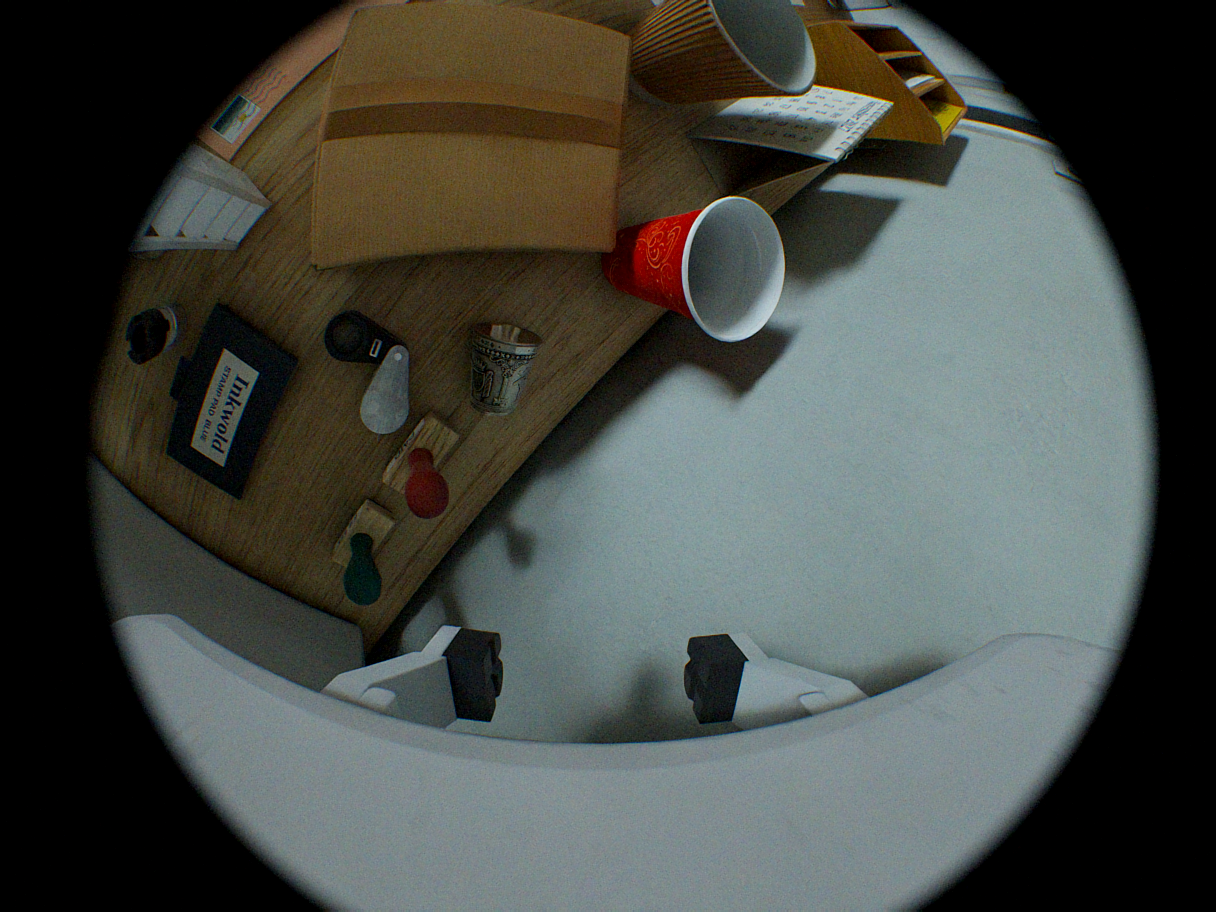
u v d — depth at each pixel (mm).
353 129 83
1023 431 111
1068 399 94
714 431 224
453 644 70
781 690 62
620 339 278
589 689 178
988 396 131
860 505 153
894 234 219
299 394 166
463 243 142
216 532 152
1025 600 83
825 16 162
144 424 90
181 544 120
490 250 160
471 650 70
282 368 144
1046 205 118
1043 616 73
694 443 228
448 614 269
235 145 62
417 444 214
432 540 268
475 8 69
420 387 213
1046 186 118
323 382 173
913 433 152
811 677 60
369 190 105
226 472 139
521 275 214
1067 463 87
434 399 222
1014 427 115
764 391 219
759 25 109
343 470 204
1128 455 54
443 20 67
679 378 265
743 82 120
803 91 123
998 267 148
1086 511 72
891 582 128
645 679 166
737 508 190
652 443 247
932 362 160
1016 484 106
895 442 156
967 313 155
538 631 216
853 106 159
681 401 252
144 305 64
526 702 191
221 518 153
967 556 111
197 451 121
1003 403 123
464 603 265
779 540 169
